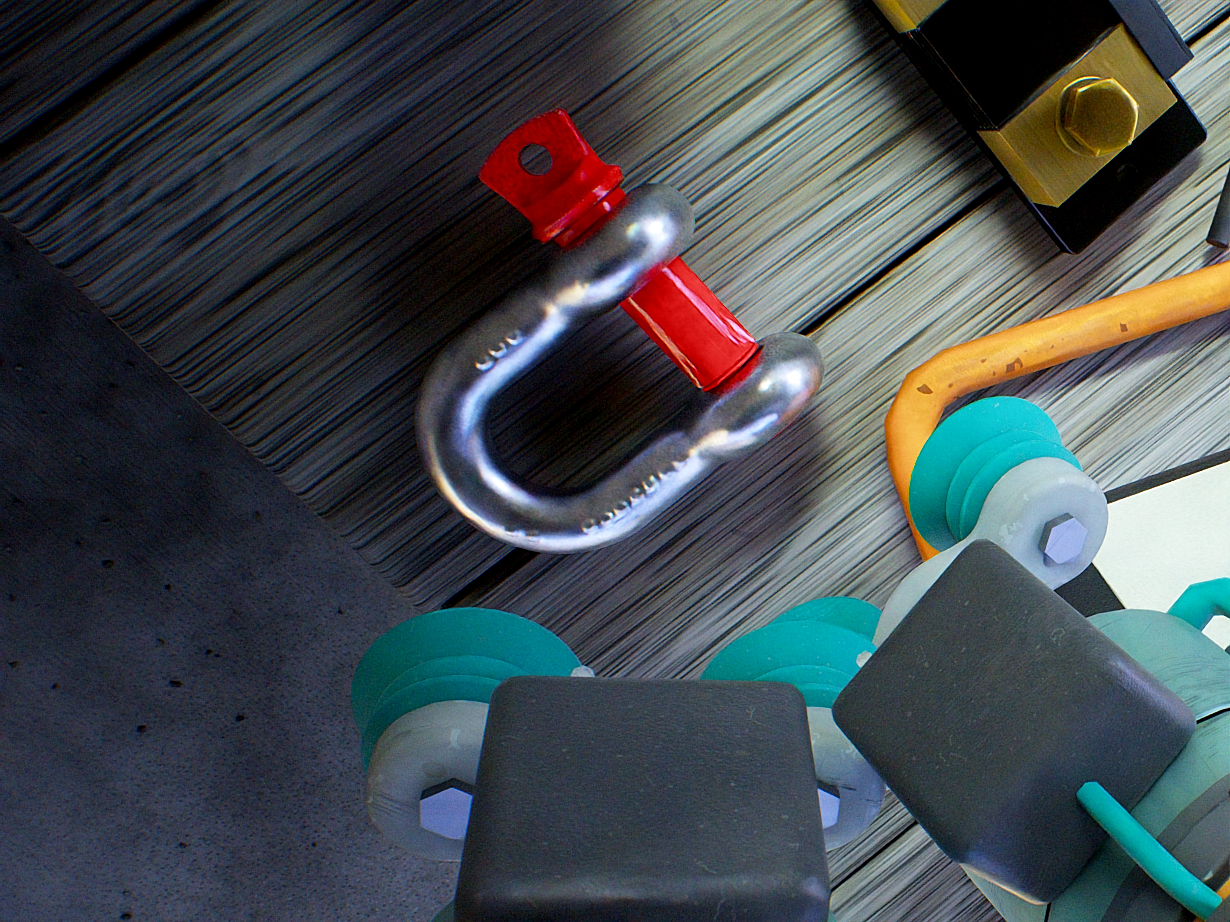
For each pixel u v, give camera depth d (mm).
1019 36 352
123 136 315
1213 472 349
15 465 1028
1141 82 364
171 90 316
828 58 366
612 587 385
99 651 1084
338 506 354
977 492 246
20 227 313
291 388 343
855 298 391
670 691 148
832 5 363
